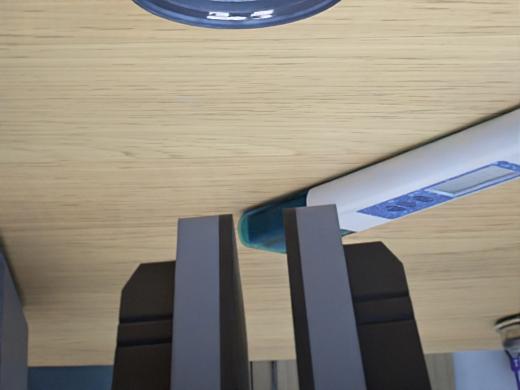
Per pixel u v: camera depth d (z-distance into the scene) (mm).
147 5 263
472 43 330
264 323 673
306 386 117
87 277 556
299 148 402
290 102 364
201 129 381
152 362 128
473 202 471
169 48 324
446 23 317
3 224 471
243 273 561
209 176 425
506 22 318
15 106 357
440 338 746
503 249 544
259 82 348
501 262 567
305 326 125
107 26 309
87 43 318
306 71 342
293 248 138
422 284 601
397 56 336
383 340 128
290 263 136
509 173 398
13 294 518
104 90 348
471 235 517
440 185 406
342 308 128
